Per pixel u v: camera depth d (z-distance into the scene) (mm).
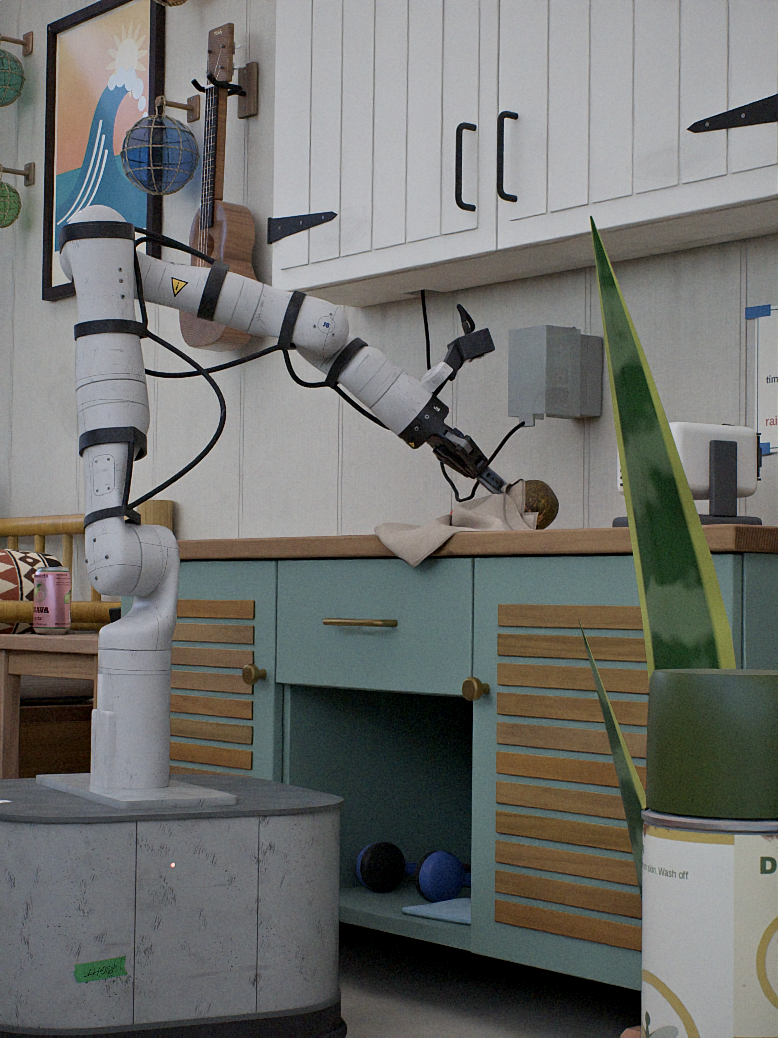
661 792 551
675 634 918
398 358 3254
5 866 2171
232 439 3632
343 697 2850
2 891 2172
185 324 3586
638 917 2208
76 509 4079
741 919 534
